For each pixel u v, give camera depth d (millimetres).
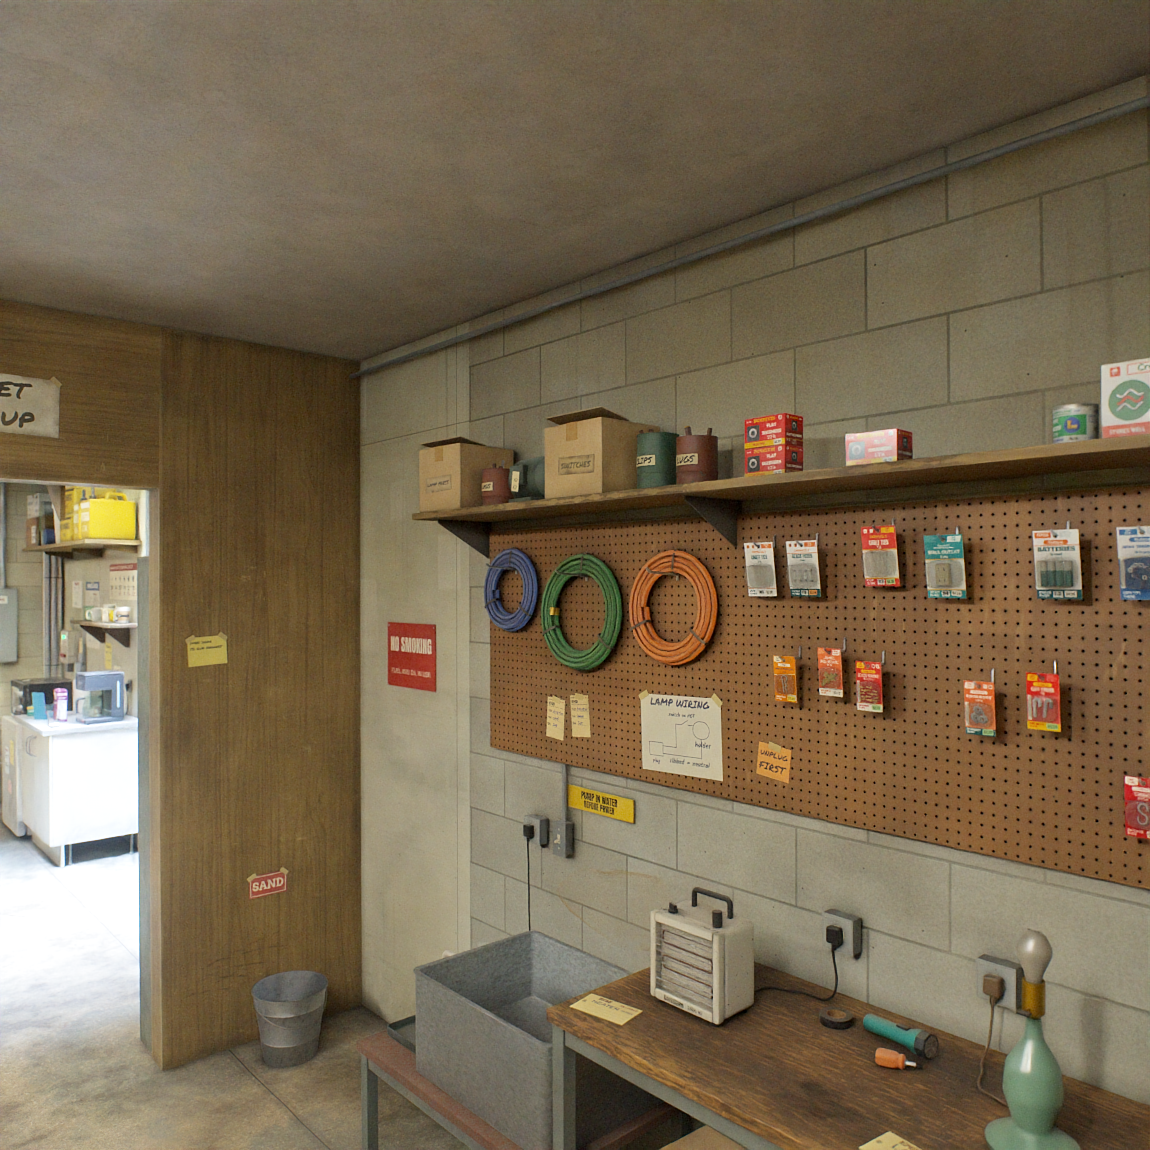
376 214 2405
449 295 3088
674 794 2631
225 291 3030
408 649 3693
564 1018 2097
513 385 3192
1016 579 1893
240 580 3643
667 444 2434
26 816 6373
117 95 1801
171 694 3462
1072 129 1780
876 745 2130
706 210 2385
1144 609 1715
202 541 3543
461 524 3195
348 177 2183
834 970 2166
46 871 5823
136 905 5213
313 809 3844
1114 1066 1769
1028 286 1897
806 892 2299
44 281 2911
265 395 3714
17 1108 3164
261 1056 3539
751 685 2399
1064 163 1842
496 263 2780
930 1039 1898
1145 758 1713
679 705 2584
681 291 2614
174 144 2008
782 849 2354
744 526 2417
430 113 1885
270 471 3728
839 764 2203
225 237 2556
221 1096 3256
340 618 3933
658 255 2680
